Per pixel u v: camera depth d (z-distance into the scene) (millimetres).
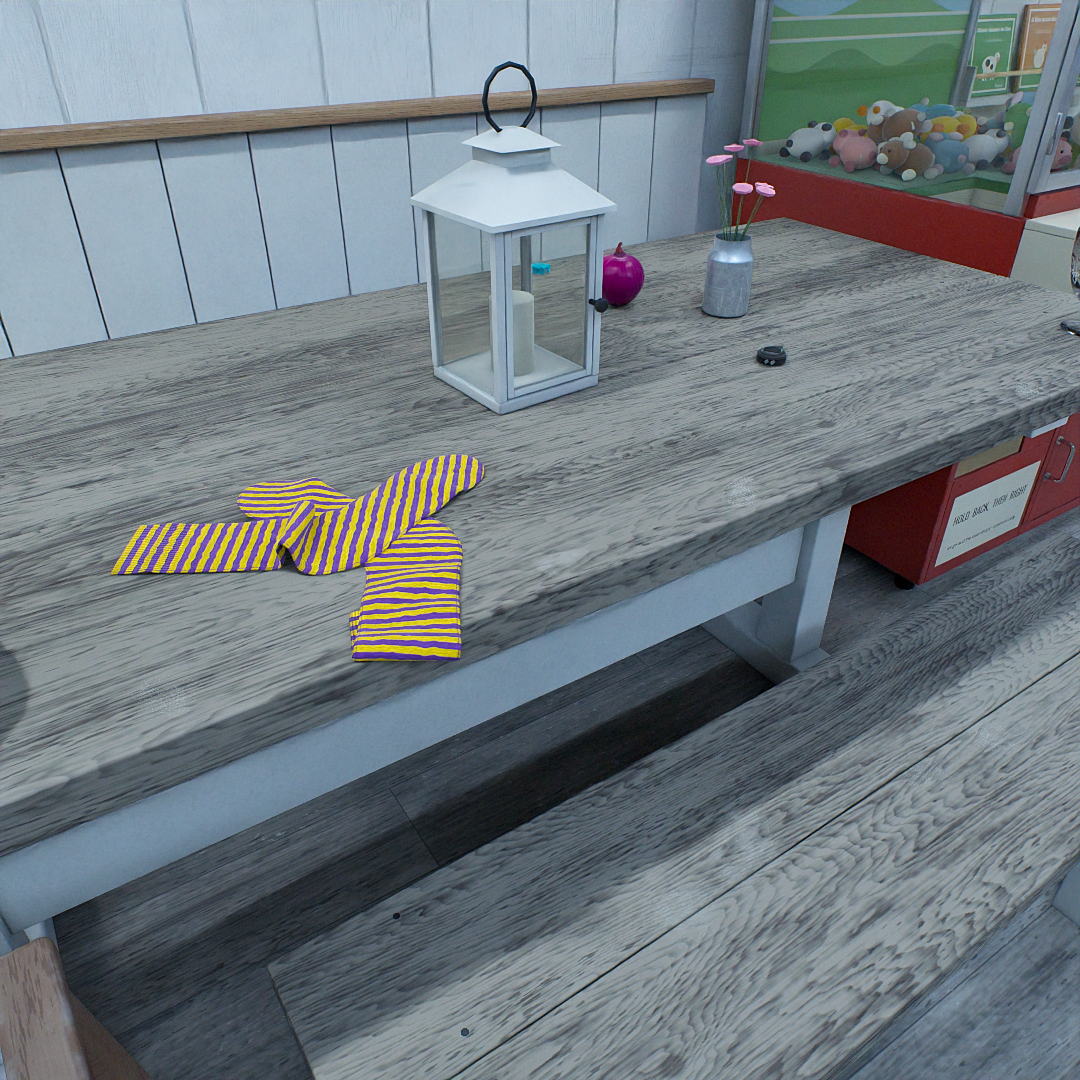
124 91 1319
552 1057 660
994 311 1205
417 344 1097
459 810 1418
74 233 1326
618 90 1696
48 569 685
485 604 647
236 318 1178
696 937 742
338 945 736
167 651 602
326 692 586
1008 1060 1093
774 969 718
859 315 1191
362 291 1621
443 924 752
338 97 1489
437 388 982
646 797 868
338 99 1490
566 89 1652
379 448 859
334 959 726
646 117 1782
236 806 1067
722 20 1833
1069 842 823
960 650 1056
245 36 1372
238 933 1237
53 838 944
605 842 823
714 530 739
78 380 1000
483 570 684
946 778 888
